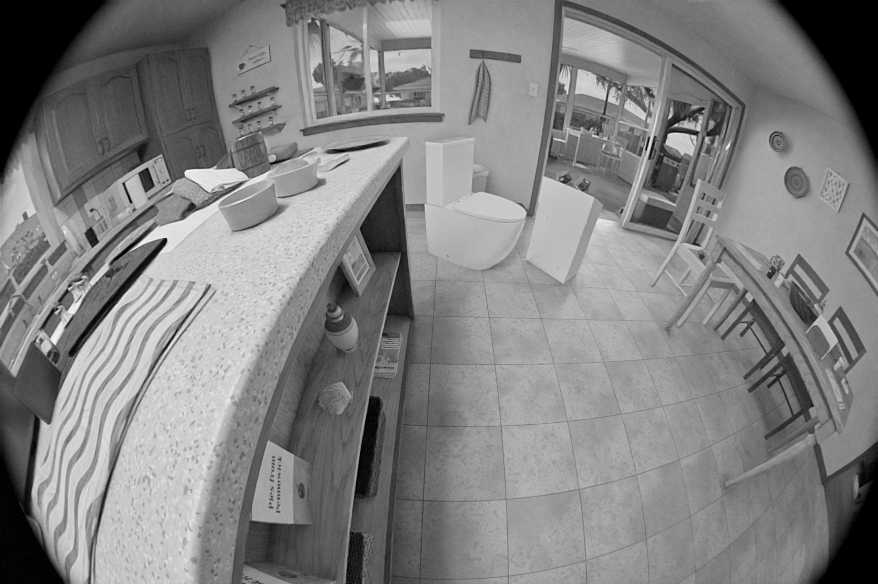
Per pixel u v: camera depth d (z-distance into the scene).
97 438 0.059
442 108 1.635
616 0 0.634
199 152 1.301
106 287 0.166
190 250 0.241
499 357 1.223
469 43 1.210
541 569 0.576
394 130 1.772
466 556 0.636
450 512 0.753
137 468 0.066
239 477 0.103
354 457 0.464
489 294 1.530
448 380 1.138
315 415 0.522
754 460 0.600
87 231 0.449
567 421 0.985
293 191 0.324
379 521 0.629
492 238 1.432
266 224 0.265
